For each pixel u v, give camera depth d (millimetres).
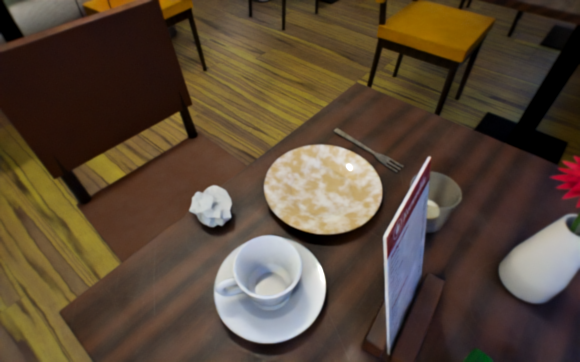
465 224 523
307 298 434
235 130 1842
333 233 492
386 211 542
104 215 899
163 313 438
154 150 1745
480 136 658
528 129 1595
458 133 665
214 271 476
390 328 358
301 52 2404
